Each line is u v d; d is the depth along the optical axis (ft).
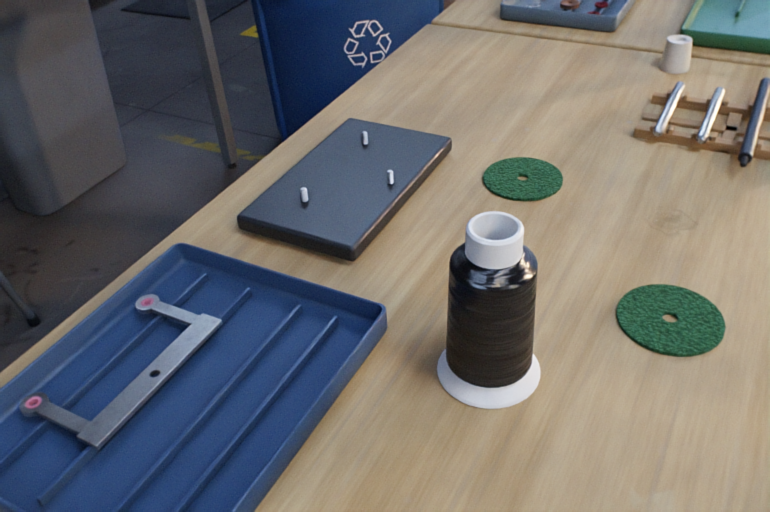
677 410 1.489
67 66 7.347
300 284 1.792
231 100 9.684
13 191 7.624
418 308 1.784
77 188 7.924
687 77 2.692
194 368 1.657
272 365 1.649
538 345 1.659
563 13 3.109
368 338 1.626
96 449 1.482
